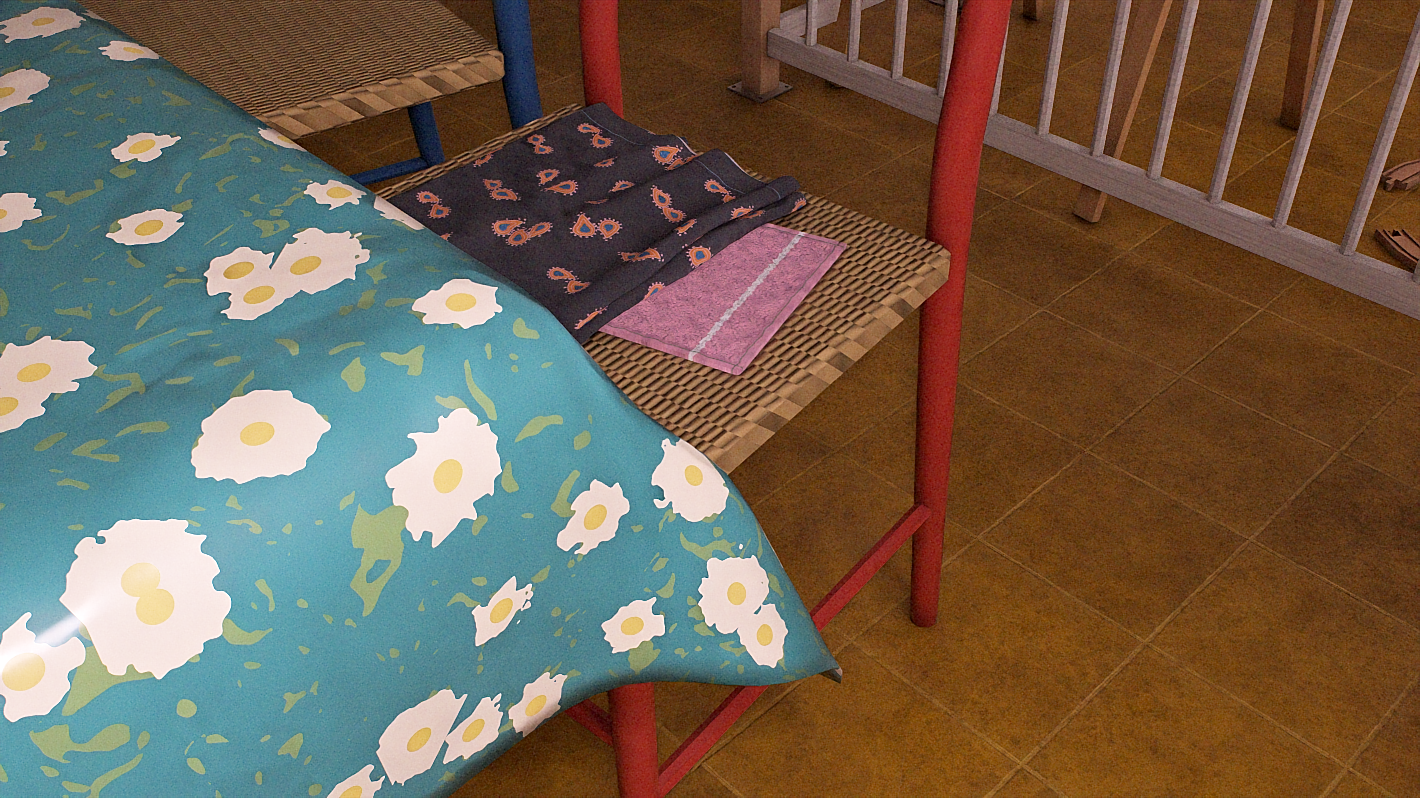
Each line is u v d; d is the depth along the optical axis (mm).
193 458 314
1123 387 1567
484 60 1237
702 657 429
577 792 1134
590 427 370
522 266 921
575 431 366
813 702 1206
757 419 810
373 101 1191
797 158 2029
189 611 300
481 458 345
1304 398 1545
